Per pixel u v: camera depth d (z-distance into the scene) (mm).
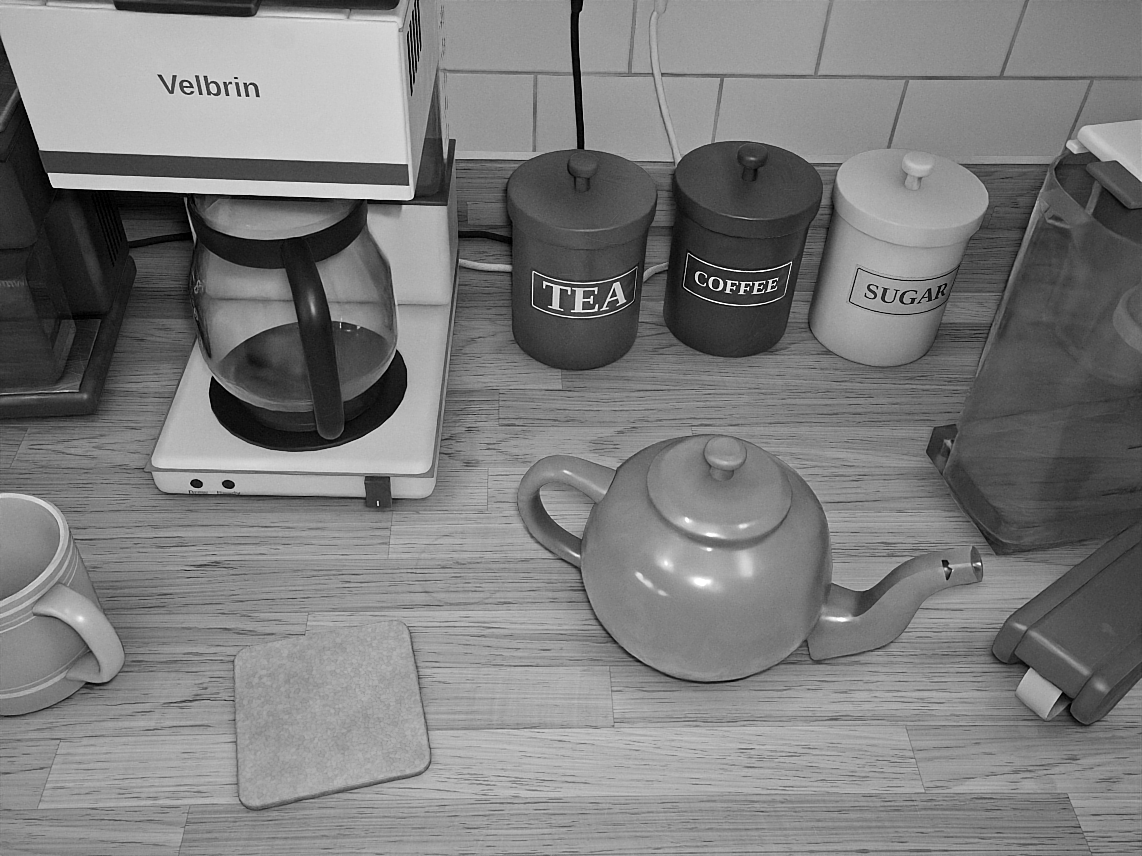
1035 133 932
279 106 520
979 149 940
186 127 528
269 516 713
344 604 664
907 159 770
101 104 520
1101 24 869
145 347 829
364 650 634
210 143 534
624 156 930
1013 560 708
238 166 542
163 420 725
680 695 627
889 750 607
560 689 627
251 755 585
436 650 643
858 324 820
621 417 791
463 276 907
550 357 821
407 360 771
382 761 585
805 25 859
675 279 828
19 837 556
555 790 582
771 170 796
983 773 599
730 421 792
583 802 578
